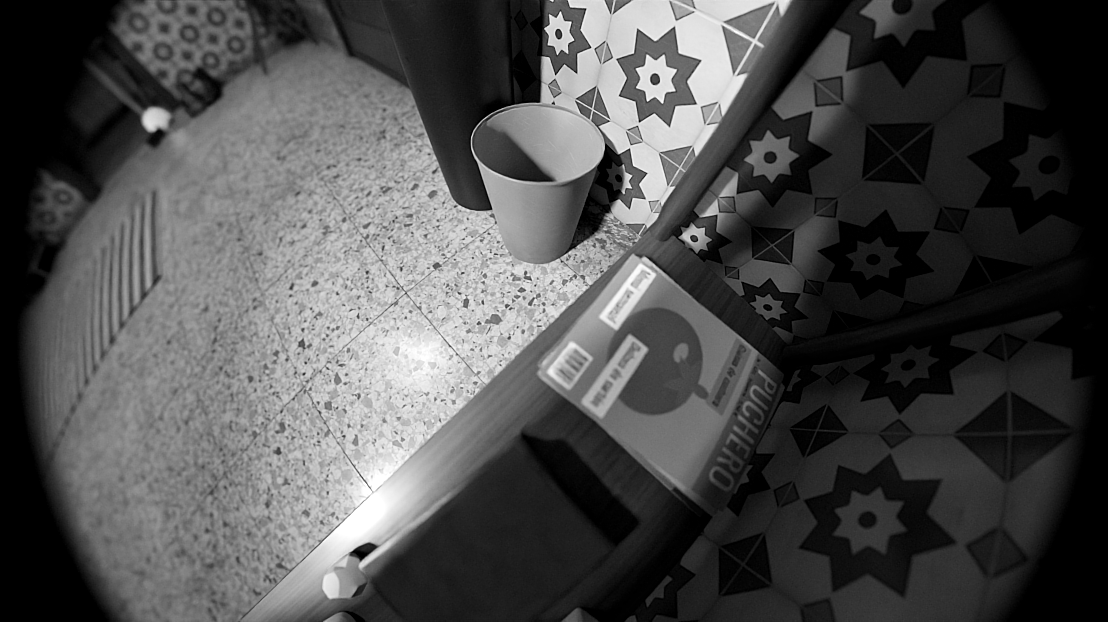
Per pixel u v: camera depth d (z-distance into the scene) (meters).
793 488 0.230
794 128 0.219
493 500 0.192
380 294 0.538
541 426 0.287
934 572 0.068
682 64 0.254
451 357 0.512
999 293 0.090
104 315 0.380
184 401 0.389
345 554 0.214
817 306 0.341
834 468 0.203
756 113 0.176
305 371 0.466
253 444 0.398
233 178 0.615
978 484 0.075
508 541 0.182
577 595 0.229
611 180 0.501
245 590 0.284
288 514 0.367
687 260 0.378
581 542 0.186
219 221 0.556
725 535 0.256
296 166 0.643
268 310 0.495
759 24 0.167
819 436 0.249
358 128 0.711
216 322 0.465
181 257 0.503
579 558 0.182
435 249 0.585
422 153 0.683
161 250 0.499
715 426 0.275
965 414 0.110
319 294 0.522
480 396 0.291
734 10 0.172
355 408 0.458
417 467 0.259
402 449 0.446
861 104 0.153
